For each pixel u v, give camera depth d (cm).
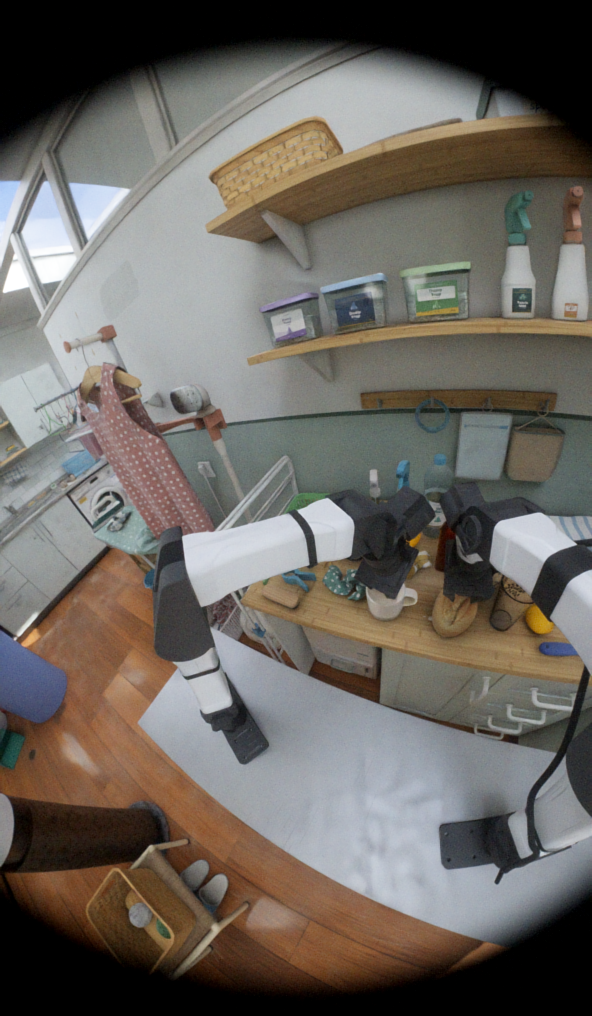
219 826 77.6
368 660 100.3
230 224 37.4
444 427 62.2
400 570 42.7
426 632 56.3
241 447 105.0
